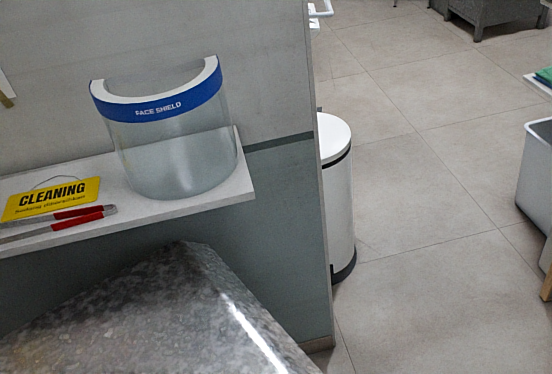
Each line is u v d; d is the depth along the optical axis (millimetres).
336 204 1904
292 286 1610
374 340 1905
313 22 2232
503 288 2019
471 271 2106
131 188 1014
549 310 1915
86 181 1048
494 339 1847
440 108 3135
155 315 934
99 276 1383
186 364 845
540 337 1831
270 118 1178
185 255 1051
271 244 1459
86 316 952
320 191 1367
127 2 939
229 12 995
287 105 1166
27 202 1015
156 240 1345
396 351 1857
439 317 1949
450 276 2099
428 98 3247
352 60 3820
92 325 934
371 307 2025
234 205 1328
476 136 2856
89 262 1341
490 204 2408
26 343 920
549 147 1978
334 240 2027
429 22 4209
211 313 922
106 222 939
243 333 880
